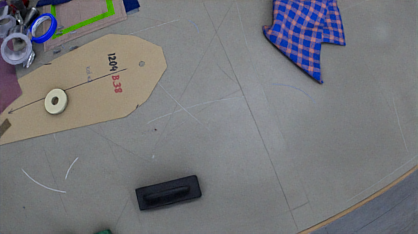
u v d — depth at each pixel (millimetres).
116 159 664
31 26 772
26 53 715
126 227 614
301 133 671
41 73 740
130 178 649
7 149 675
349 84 706
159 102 704
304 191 629
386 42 744
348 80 709
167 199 612
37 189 642
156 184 624
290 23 744
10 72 749
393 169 632
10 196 633
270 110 691
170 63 736
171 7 790
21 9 758
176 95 709
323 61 727
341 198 619
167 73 727
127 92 713
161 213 624
